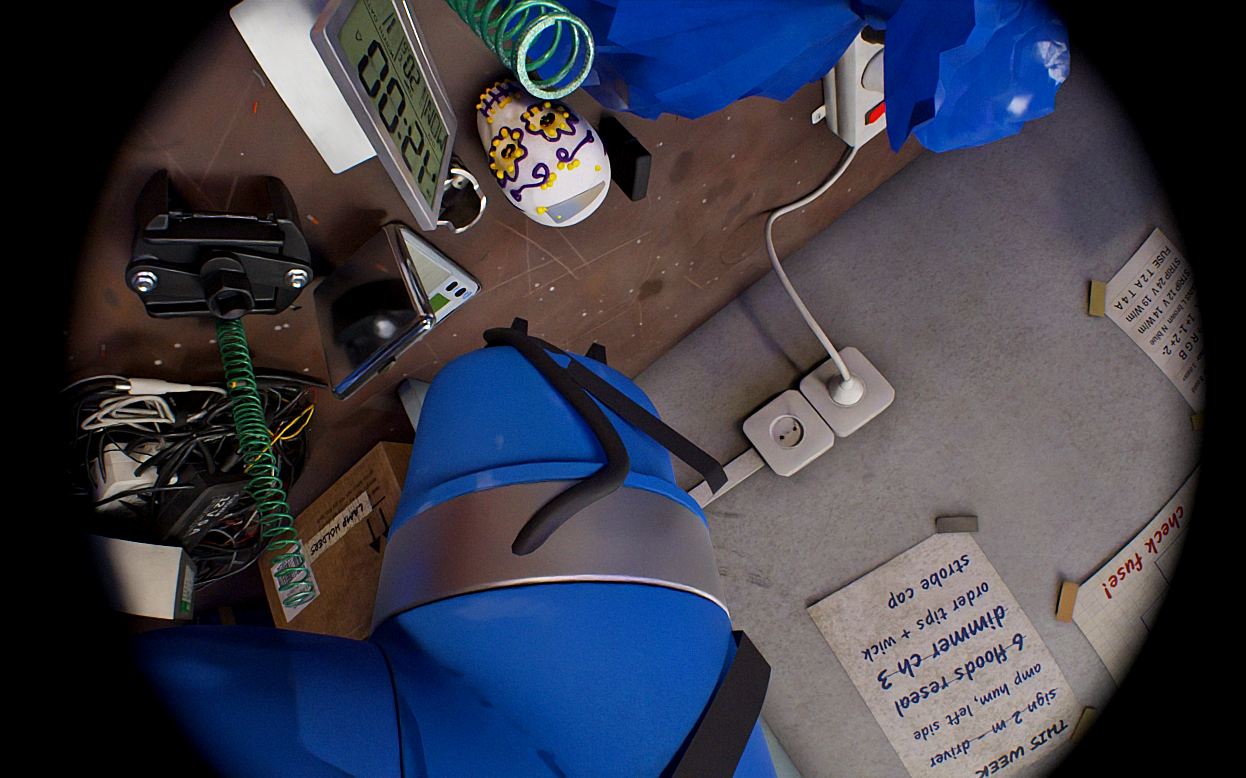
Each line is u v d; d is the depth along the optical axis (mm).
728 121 407
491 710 63
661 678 73
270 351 343
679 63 175
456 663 70
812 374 604
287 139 239
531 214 291
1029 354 552
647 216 454
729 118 405
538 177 263
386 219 314
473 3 91
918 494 572
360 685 56
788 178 524
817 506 613
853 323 639
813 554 604
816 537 607
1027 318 559
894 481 585
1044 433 531
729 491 658
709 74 175
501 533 85
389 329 263
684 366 716
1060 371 535
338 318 285
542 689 67
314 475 497
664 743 67
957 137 152
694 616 85
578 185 276
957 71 141
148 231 194
